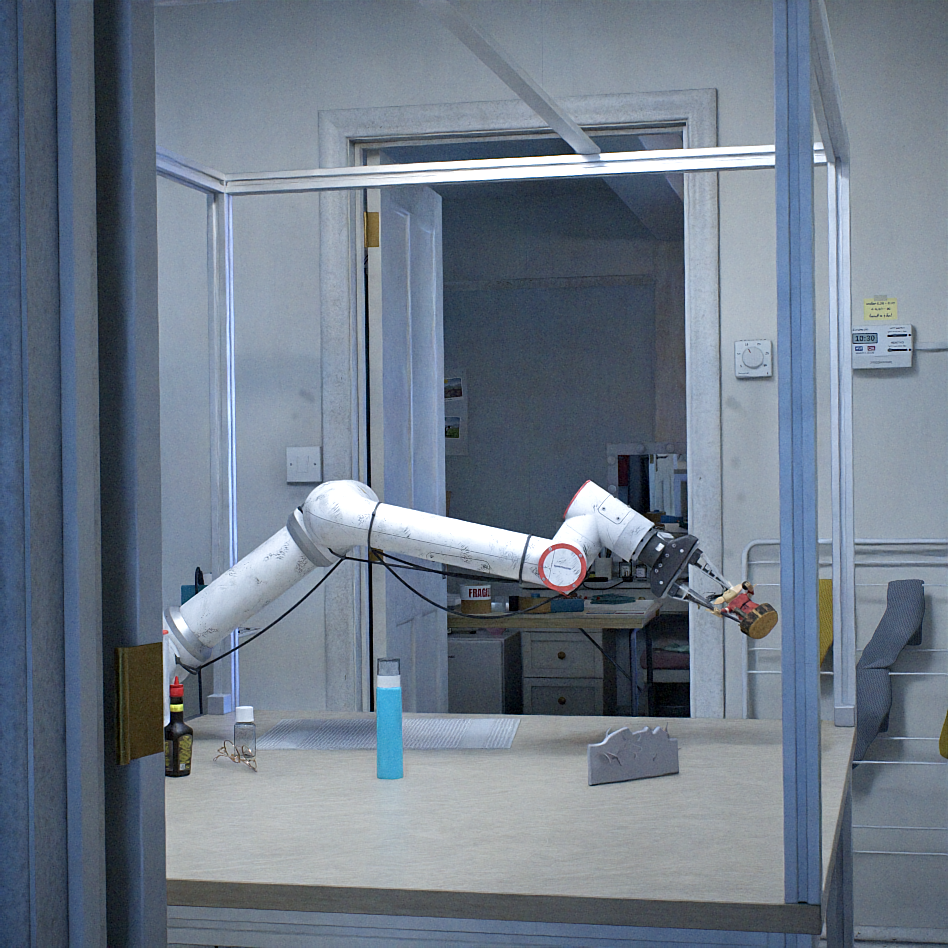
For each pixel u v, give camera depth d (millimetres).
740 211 4252
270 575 3162
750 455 4251
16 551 1256
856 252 4197
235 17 4506
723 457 4264
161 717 1457
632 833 2386
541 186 7983
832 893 3369
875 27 4185
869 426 4194
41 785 1278
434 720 3475
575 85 4331
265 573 3162
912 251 4171
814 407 1979
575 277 8186
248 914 2143
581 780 2798
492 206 8278
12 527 1254
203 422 4532
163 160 3373
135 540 1433
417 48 4411
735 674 4262
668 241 8113
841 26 4201
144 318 1444
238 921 2147
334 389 4442
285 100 4481
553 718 3501
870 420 4194
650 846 2302
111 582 1443
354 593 4453
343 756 3066
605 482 8179
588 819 2485
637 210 7141
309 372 4473
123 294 1436
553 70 4342
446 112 4376
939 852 4168
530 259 8243
